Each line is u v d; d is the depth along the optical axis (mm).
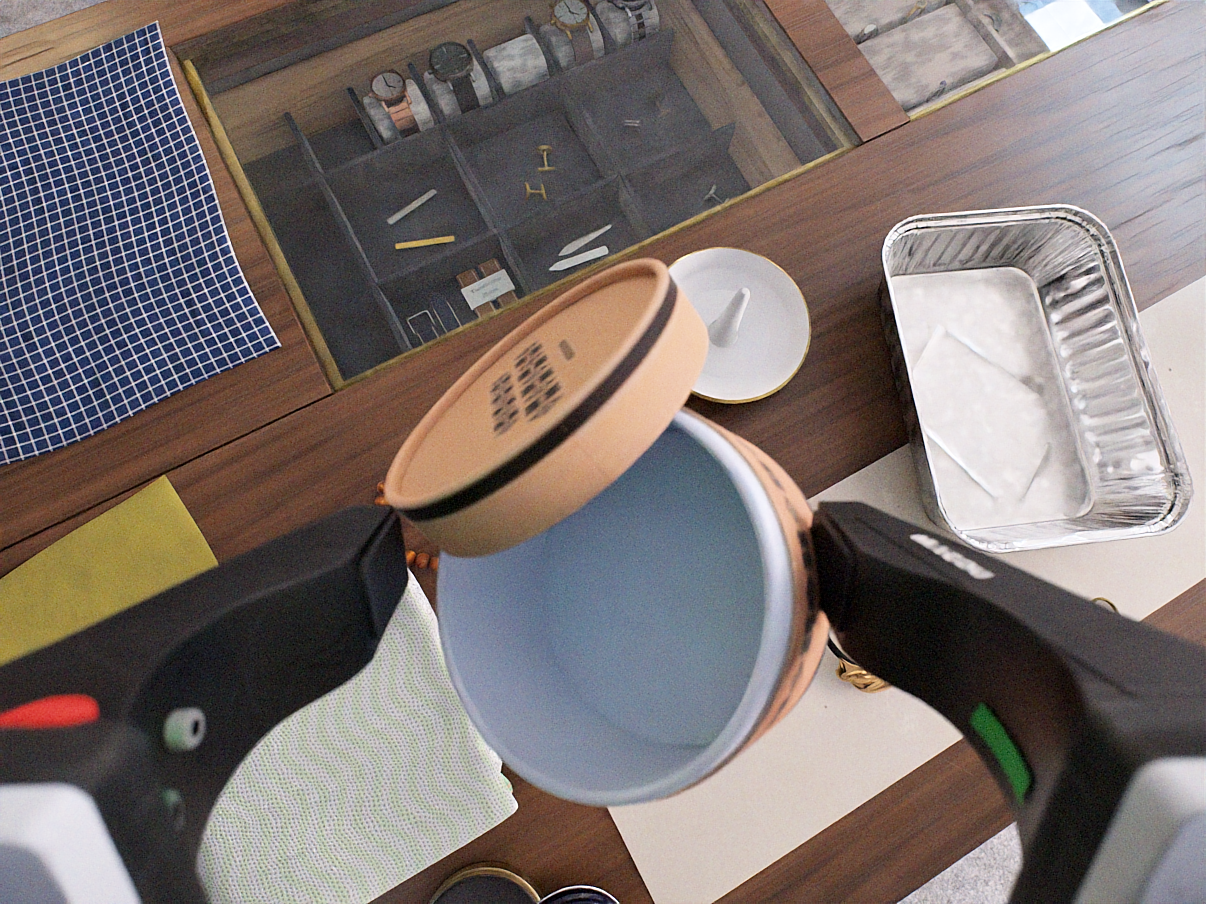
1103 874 50
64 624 360
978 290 436
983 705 87
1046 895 57
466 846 345
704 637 138
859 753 365
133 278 409
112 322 402
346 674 99
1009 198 454
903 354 369
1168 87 483
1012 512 400
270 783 327
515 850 346
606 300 141
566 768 120
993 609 84
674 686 140
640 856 348
